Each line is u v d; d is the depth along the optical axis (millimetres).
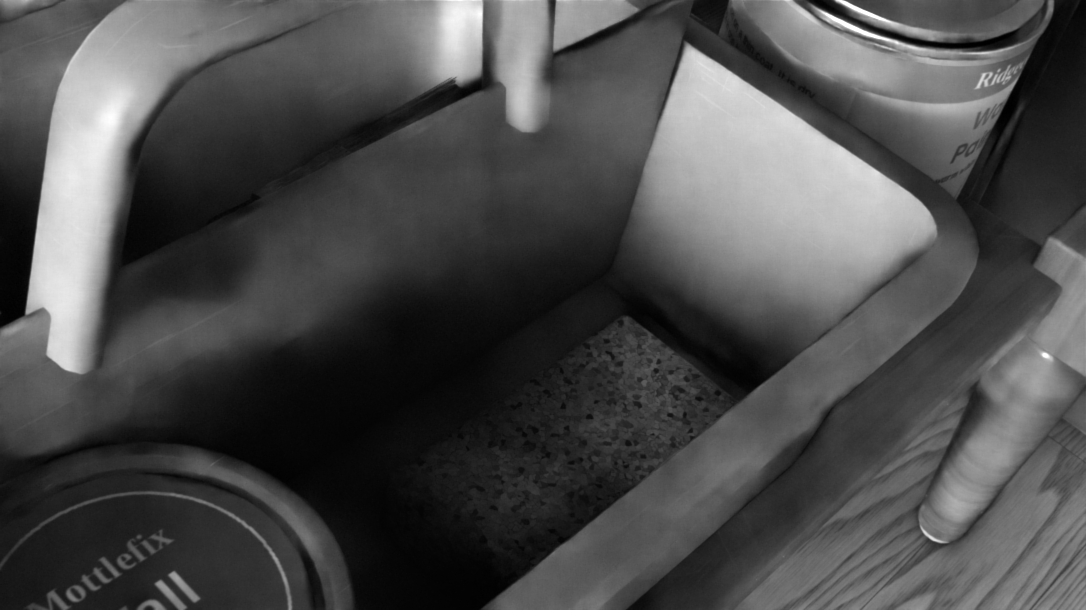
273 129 516
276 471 441
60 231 306
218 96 485
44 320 318
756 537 473
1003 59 480
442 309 458
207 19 291
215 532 338
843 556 707
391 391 466
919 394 532
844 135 456
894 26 471
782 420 367
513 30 386
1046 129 716
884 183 446
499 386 495
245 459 422
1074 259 580
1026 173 737
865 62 474
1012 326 567
